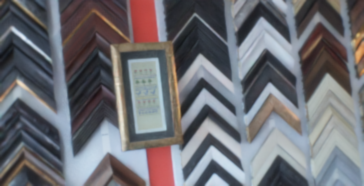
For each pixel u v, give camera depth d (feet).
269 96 6.178
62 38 5.322
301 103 6.428
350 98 6.632
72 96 5.378
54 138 5.217
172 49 5.610
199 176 5.785
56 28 5.378
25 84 5.154
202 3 5.949
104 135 5.478
